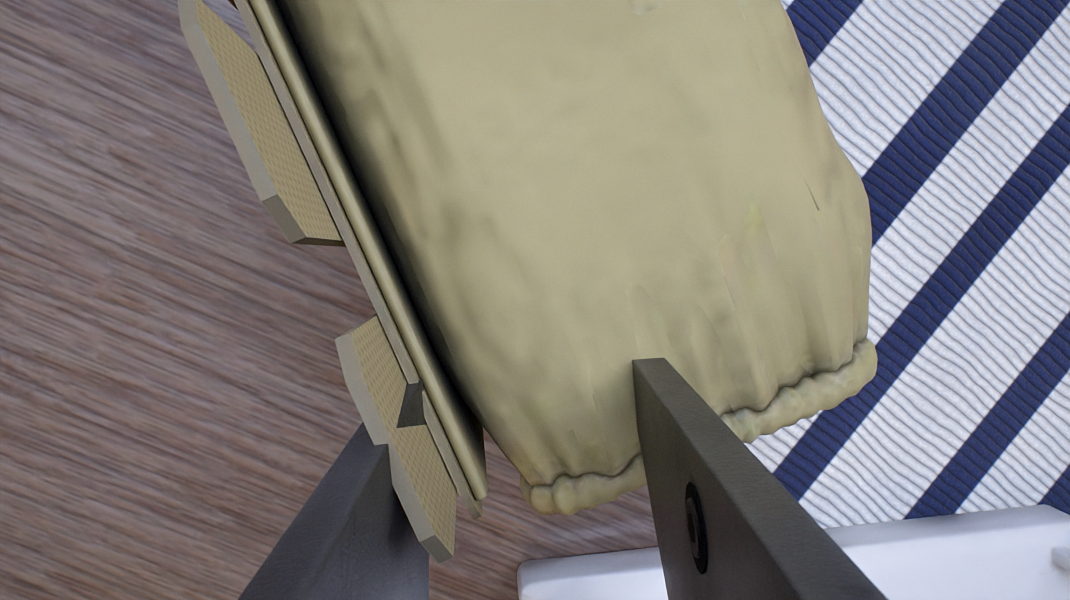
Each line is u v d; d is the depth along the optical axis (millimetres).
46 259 233
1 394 234
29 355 234
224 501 242
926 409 257
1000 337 257
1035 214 256
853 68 248
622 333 112
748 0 113
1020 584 244
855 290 123
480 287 111
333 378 242
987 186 254
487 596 251
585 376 112
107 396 237
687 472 78
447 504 100
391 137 111
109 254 234
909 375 256
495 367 115
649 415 100
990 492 261
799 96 116
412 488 83
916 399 256
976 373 258
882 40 248
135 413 238
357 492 69
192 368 239
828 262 114
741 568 59
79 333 235
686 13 109
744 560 58
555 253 109
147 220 235
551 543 252
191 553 242
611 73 109
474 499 115
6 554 237
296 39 119
